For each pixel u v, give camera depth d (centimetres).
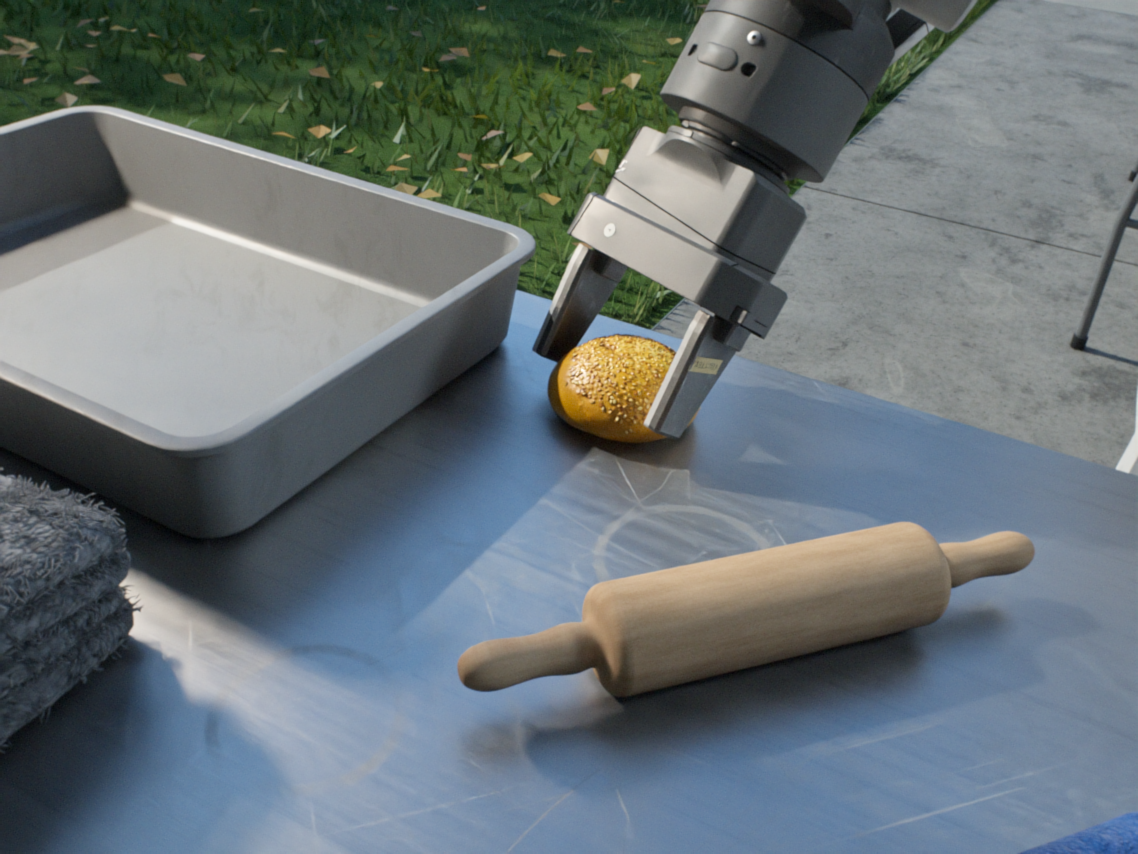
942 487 53.2
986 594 47.0
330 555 46.5
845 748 39.7
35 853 34.4
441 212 61.9
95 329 60.2
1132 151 359.6
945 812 37.7
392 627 43.3
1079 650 44.6
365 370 50.0
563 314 56.6
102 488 47.8
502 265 56.7
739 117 49.2
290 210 67.4
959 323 253.1
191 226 71.4
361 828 35.8
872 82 51.1
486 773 37.9
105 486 47.6
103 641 40.1
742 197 49.8
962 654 44.0
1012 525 51.1
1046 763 39.7
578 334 58.1
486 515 49.4
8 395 47.4
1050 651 44.4
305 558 46.3
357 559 46.5
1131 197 226.8
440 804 36.8
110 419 43.5
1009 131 369.1
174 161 70.6
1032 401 226.6
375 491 50.3
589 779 37.9
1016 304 262.8
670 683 40.1
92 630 39.2
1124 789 38.9
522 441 54.3
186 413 54.1
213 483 44.3
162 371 57.1
